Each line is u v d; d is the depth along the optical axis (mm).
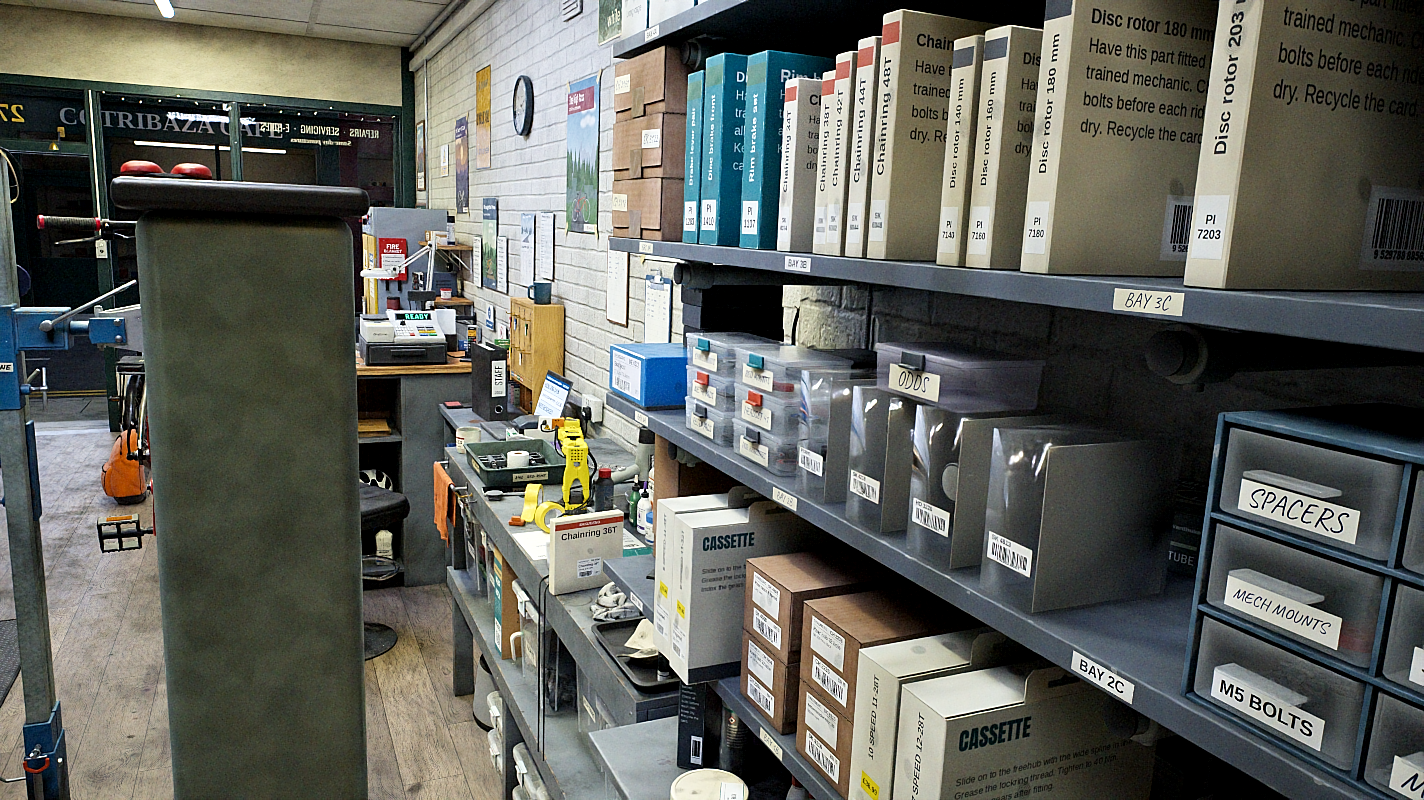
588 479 2415
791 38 1216
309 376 202
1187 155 684
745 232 1056
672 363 1369
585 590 2174
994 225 704
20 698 3460
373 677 3720
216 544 200
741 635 1161
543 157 4414
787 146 967
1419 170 588
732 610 1150
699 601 1129
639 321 3360
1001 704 720
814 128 959
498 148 5232
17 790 2924
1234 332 572
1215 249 538
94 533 5201
